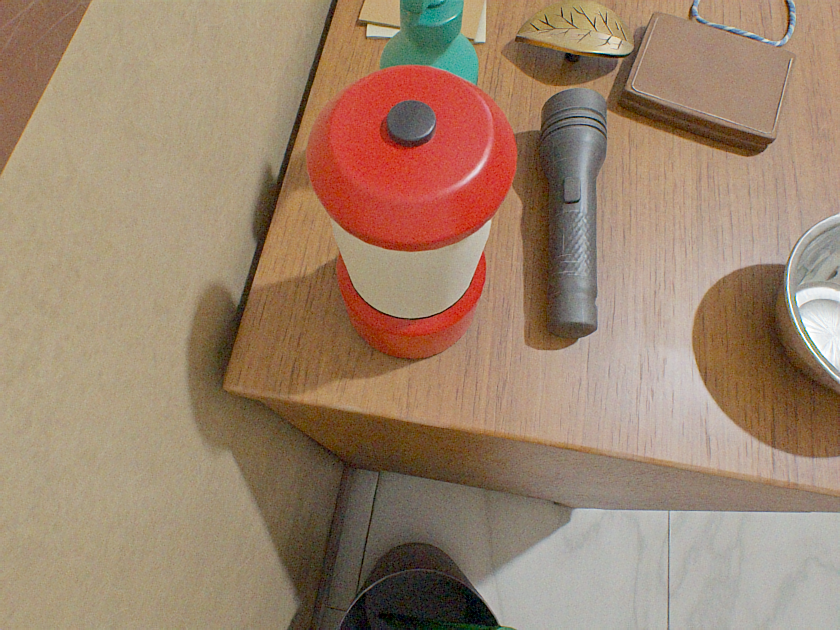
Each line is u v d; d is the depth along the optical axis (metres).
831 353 0.327
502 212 0.363
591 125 0.336
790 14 0.423
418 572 1.018
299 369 0.325
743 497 0.439
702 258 0.351
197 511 0.352
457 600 1.001
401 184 0.181
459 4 0.270
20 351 0.180
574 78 0.403
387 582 1.012
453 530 1.055
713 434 0.311
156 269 0.255
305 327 0.334
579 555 1.039
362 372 0.324
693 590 1.017
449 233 0.187
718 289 0.343
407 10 0.237
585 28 0.387
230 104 0.304
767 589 1.018
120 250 0.225
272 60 0.354
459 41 0.295
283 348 0.330
